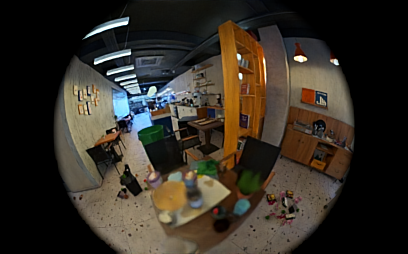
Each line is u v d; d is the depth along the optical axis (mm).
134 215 694
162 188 543
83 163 643
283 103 1218
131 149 2458
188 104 4207
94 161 984
